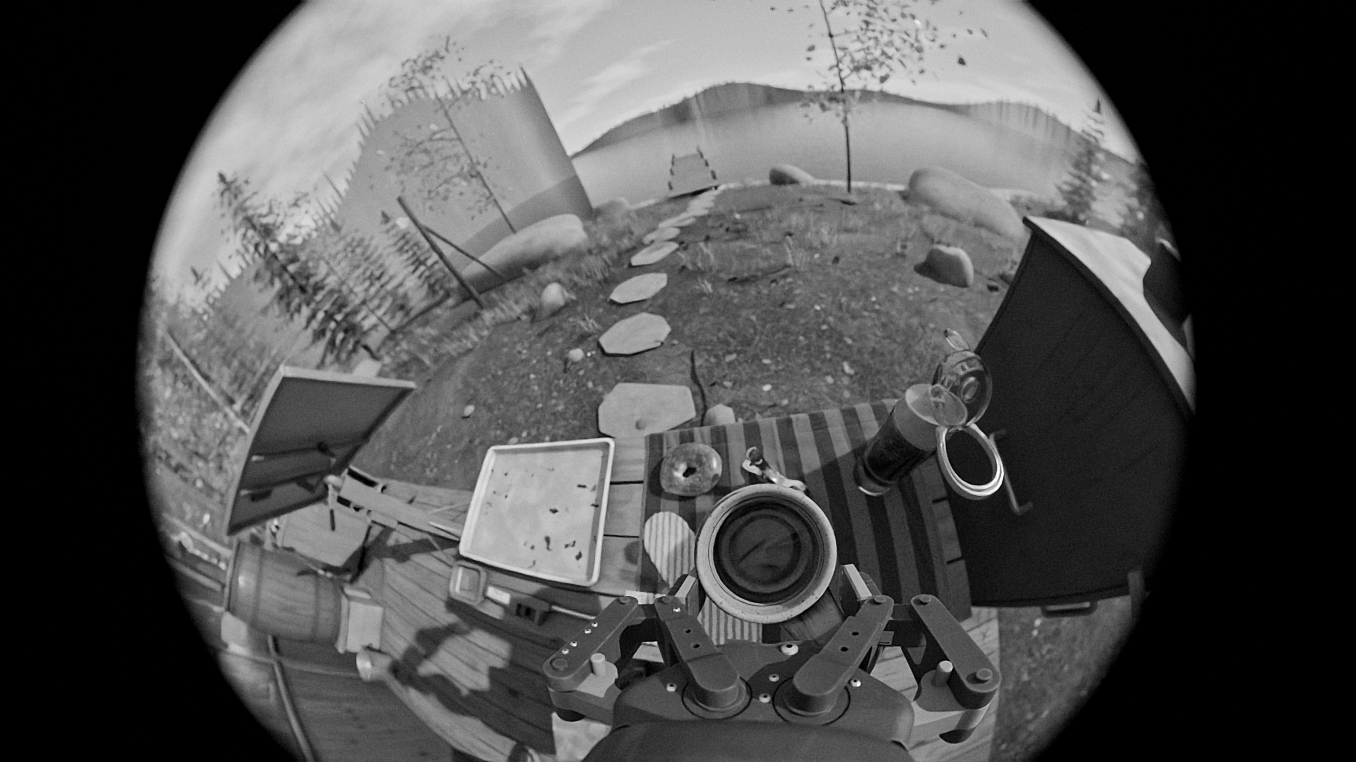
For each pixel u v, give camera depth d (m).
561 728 0.291
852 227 2.072
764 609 0.112
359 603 0.860
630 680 0.555
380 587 1.122
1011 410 0.220
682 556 0.380
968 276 1.177
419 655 0.797
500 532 0.492
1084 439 0.090
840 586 0.110
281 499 0.460
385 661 0.696
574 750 0.253
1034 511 0.155
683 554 0.382
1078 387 0.101
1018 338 0.195
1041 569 0.112
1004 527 0.208
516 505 0.523
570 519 0.472
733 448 0.466
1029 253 0.143
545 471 0.556
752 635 0.280
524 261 4.151
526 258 4.128
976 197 1.943
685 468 0.457
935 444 0.199
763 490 0.139
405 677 0.689
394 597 1.064
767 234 2.100
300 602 0.464
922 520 0.289
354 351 4.156
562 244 4.191
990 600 0.192
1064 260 0.093
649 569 0.382
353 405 0.683
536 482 0.545
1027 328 0.176
